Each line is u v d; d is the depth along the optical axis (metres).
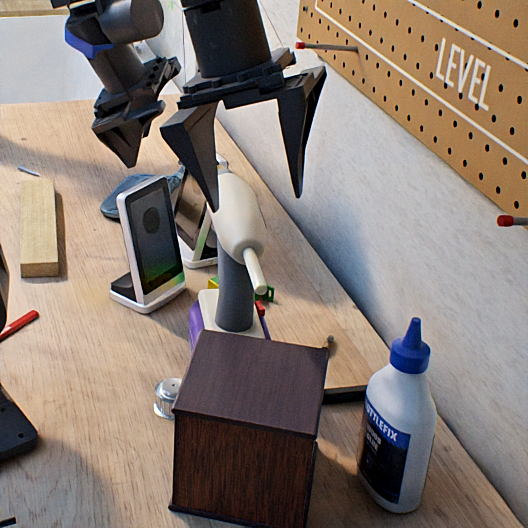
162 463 0.816
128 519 0.760
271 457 0.716
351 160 1.054
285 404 0.722
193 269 1.101
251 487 0.736
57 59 2.191
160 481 0.797
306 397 0.730
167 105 1.563
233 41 0.693
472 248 0.824
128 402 0.886
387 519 0.766
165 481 0.797
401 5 0.861
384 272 0.999
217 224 0.849
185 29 1.693
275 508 0.740
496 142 0.732
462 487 0.800
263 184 1.304
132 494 0.784
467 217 0.827
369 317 1.048
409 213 0.931
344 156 1.071
